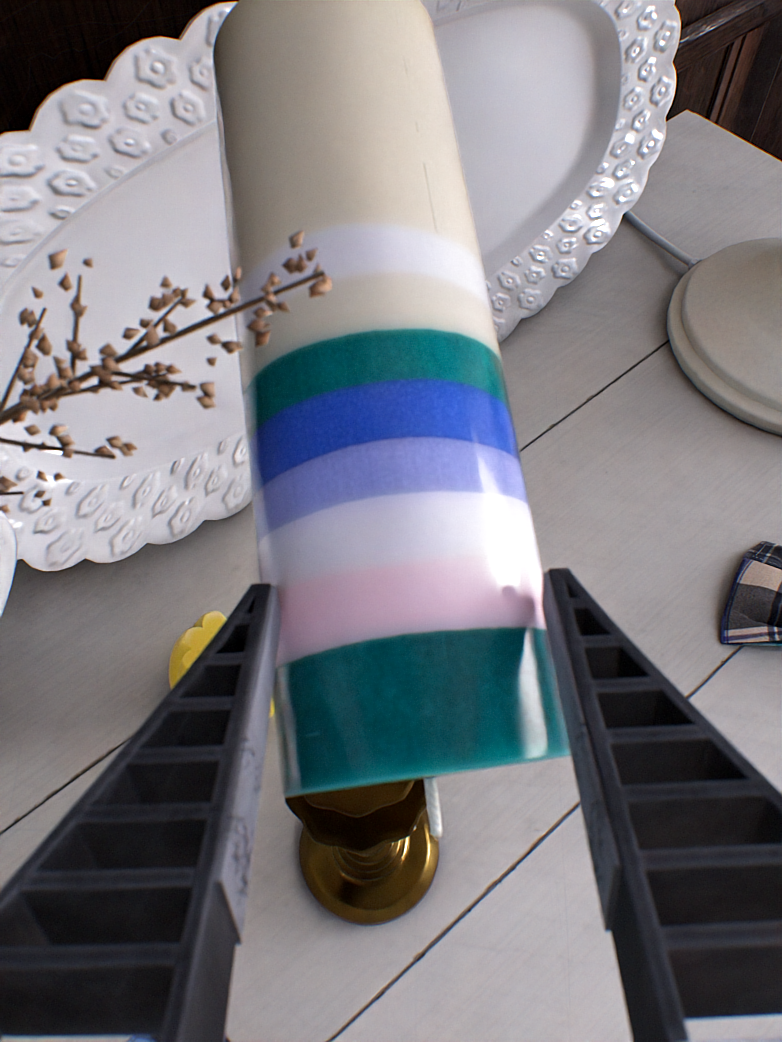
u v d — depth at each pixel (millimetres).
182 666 396
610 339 581
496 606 173
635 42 516
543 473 521
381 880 381
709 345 542
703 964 110
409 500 175
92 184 355
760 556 474
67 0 413
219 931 122
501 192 532
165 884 120
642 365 568
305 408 186
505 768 425
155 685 450
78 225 373
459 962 378
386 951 381
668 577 482
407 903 383
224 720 150
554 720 175
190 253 417
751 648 458
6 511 159
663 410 547
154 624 469
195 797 145
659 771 140
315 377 186
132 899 122
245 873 136
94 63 443
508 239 552
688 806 127
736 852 118
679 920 125
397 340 186
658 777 141
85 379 164
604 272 617
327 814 293
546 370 566
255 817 145
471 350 194
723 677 449
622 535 497
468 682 165
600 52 518
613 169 566
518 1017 366
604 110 543
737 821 130
